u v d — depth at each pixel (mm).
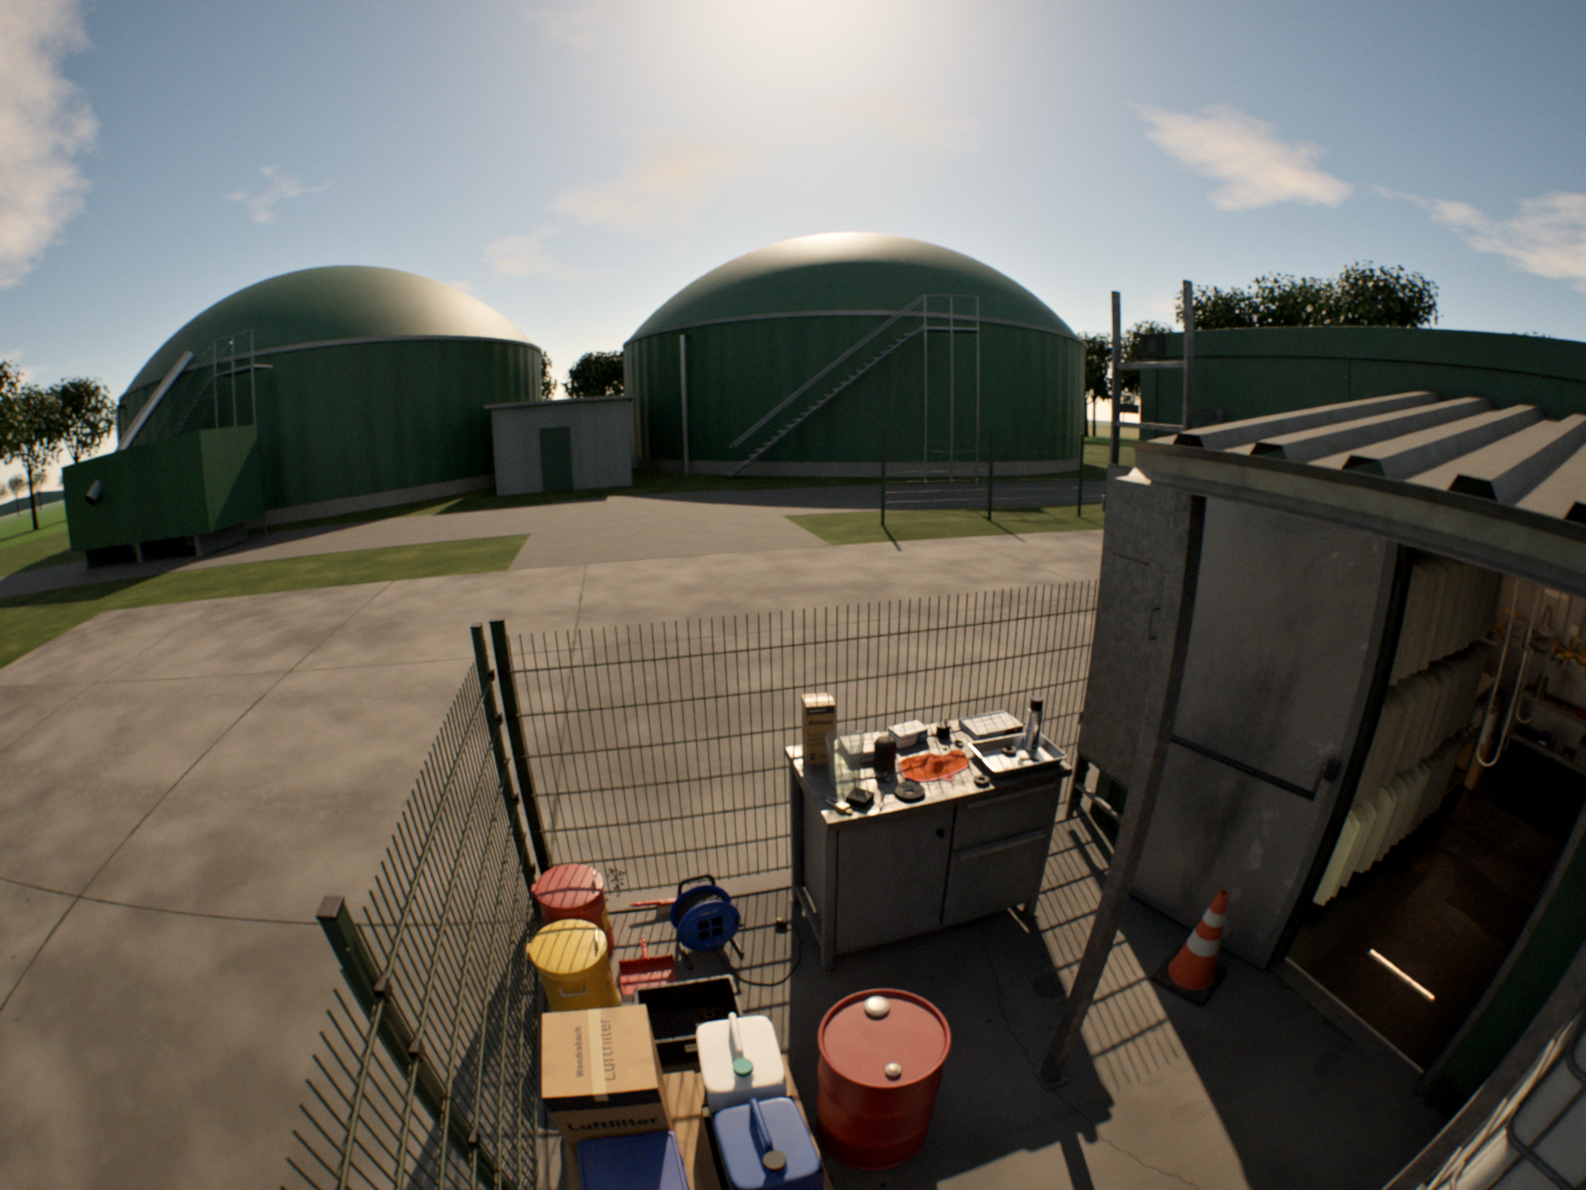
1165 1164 1406
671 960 2604
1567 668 2775
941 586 8654
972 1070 1986
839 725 4883
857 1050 1600
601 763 4324
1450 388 1382
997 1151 1619
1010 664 5950
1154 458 1273
